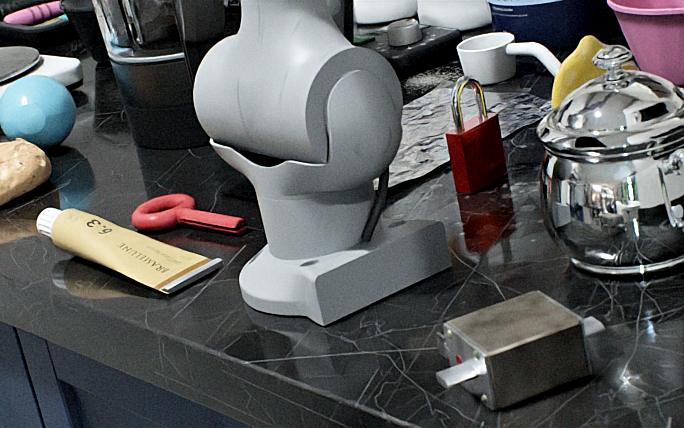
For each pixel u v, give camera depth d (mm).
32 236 1065
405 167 1035
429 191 990
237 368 813
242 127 848
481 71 1175
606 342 747
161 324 877
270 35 823
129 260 950
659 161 783
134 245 963
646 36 1062
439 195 980
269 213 859
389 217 961
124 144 1229
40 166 1150
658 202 783
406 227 860
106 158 1203
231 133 863
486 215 932
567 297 802
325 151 809
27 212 1117
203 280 926
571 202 799
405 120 1129
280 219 854
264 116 826
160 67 1162
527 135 1053
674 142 782
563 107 811
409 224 864
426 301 833
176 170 1139
